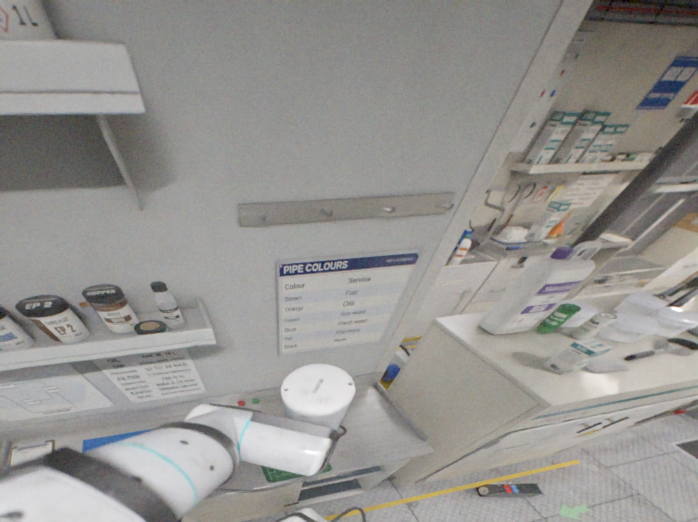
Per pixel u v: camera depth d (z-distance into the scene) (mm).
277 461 325
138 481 152
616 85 1668
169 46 335
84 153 399
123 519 141
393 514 1714
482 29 376
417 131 459
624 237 2353
